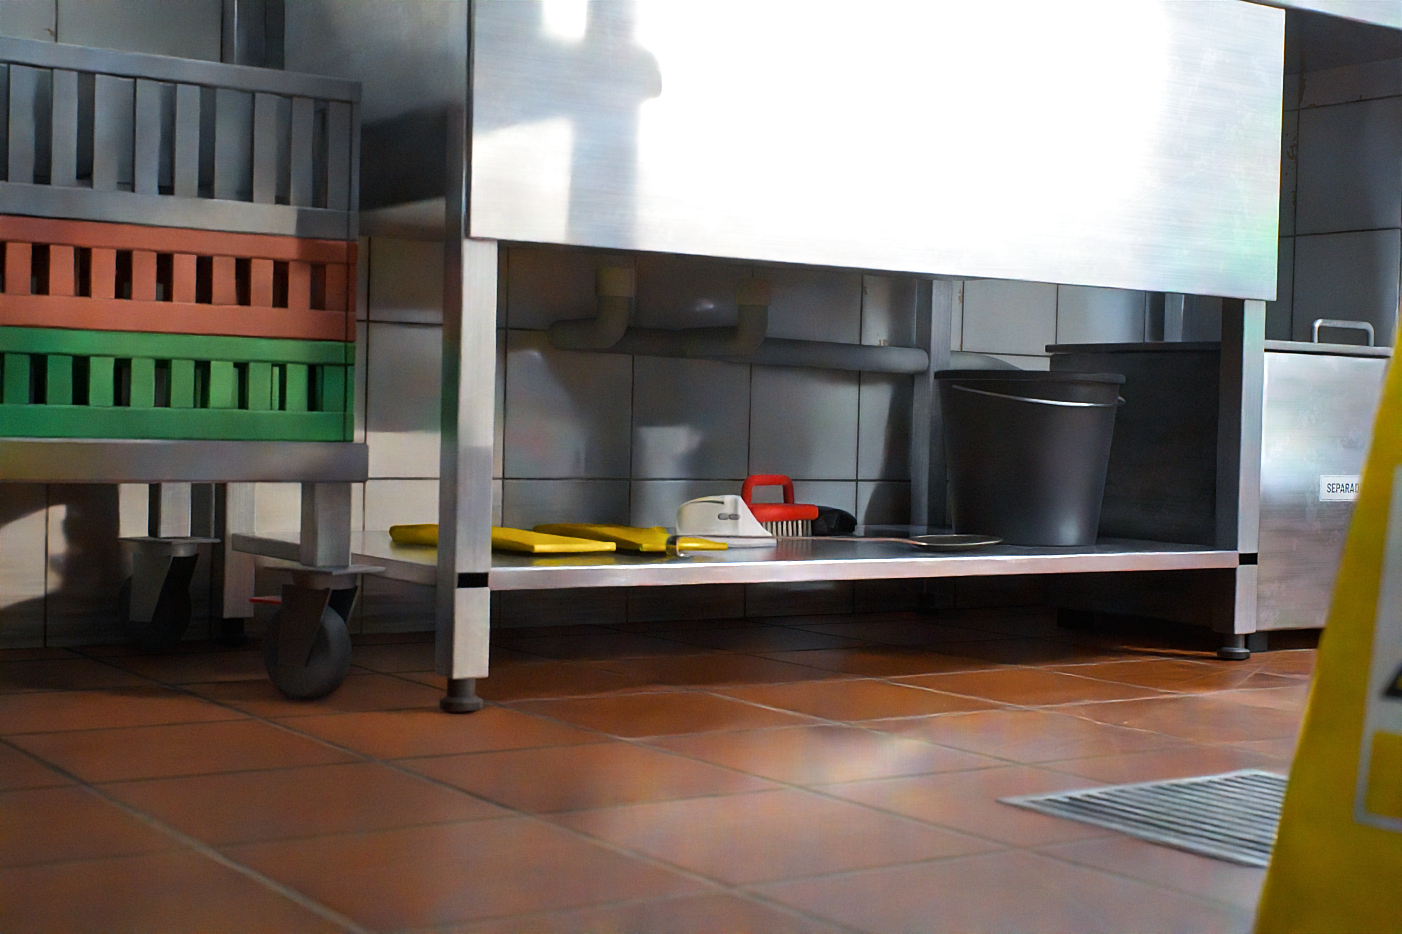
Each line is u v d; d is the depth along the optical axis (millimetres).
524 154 1955
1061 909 1228
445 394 1965
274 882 1247
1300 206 3260
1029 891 1273
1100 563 2432
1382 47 2998
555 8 1969
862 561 2227
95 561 2434
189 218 1912
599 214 2005
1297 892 920
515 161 1950
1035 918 1204
